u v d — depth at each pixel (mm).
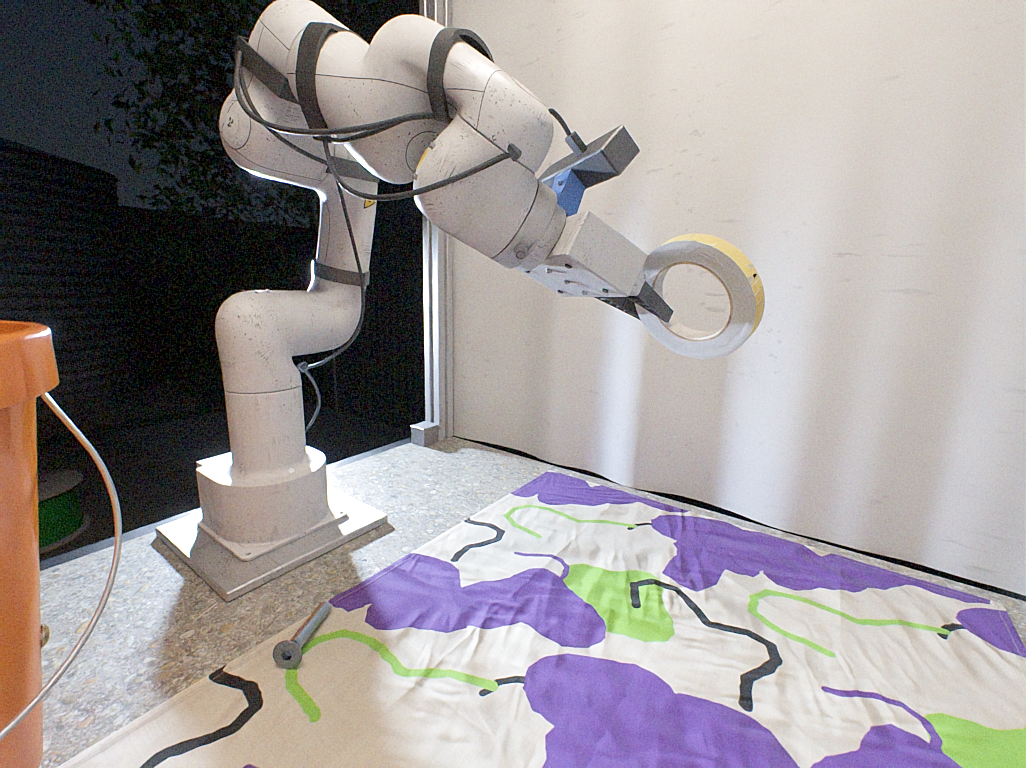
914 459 509
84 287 3256
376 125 338
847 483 545
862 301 512
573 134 376
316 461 560
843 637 406
